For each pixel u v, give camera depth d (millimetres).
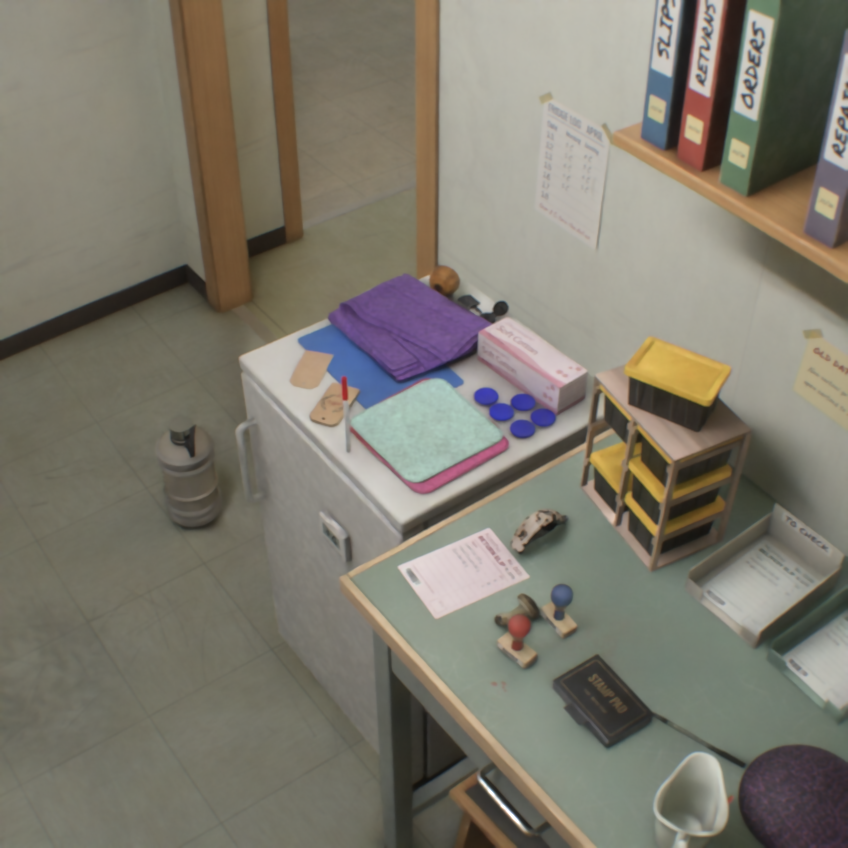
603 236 1752
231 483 2811
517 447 1738
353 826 2134
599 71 1594
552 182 1796
